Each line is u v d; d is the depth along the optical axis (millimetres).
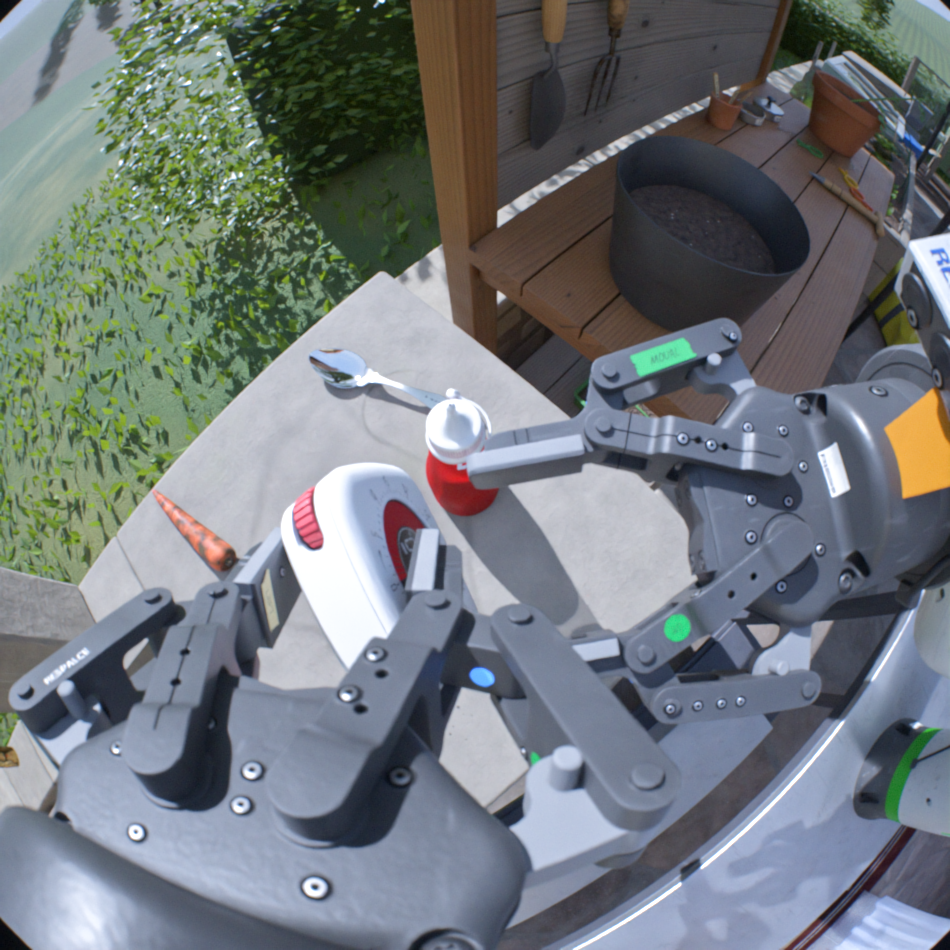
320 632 458
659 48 512
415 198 1779
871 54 1898
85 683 68
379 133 1750
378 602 122
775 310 566
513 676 98
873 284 1170
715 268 405
